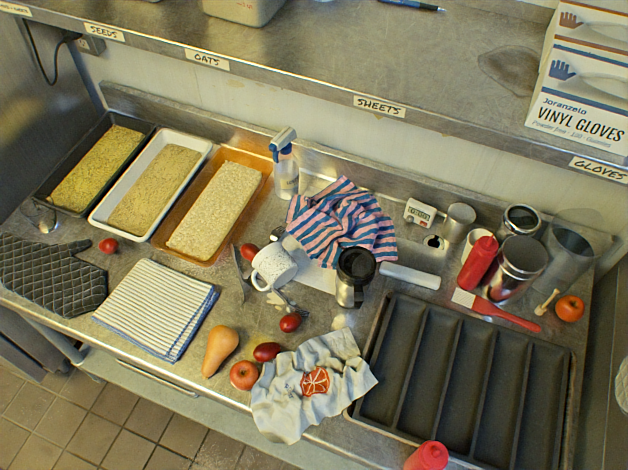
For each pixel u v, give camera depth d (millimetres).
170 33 854
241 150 1461
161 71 1388
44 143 1437
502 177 1206
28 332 1636
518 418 1006
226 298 1192
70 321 1155
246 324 1155
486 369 1064
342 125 1281
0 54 1204
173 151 1446
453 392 1062
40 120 1394
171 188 1367
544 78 693
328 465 1593
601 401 1046
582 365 1103
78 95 1501
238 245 1278
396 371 1088
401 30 863
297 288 1209
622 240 1210
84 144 1437
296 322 1108
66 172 1398
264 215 1332
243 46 833
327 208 1291
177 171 1400
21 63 1271
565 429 1006
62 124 1479
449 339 1124
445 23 876
